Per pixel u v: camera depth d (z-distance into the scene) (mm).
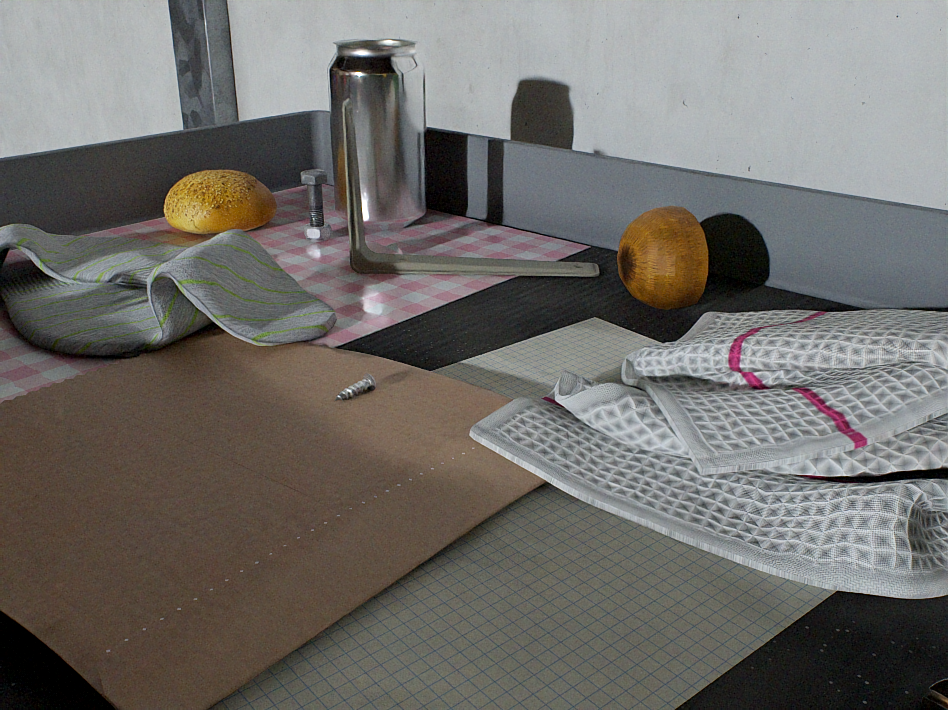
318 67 967
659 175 583
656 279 487
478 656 263
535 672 257
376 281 555
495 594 288
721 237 568
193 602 267
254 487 325
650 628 274
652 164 586
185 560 285
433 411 378
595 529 321
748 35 664
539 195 649
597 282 557
